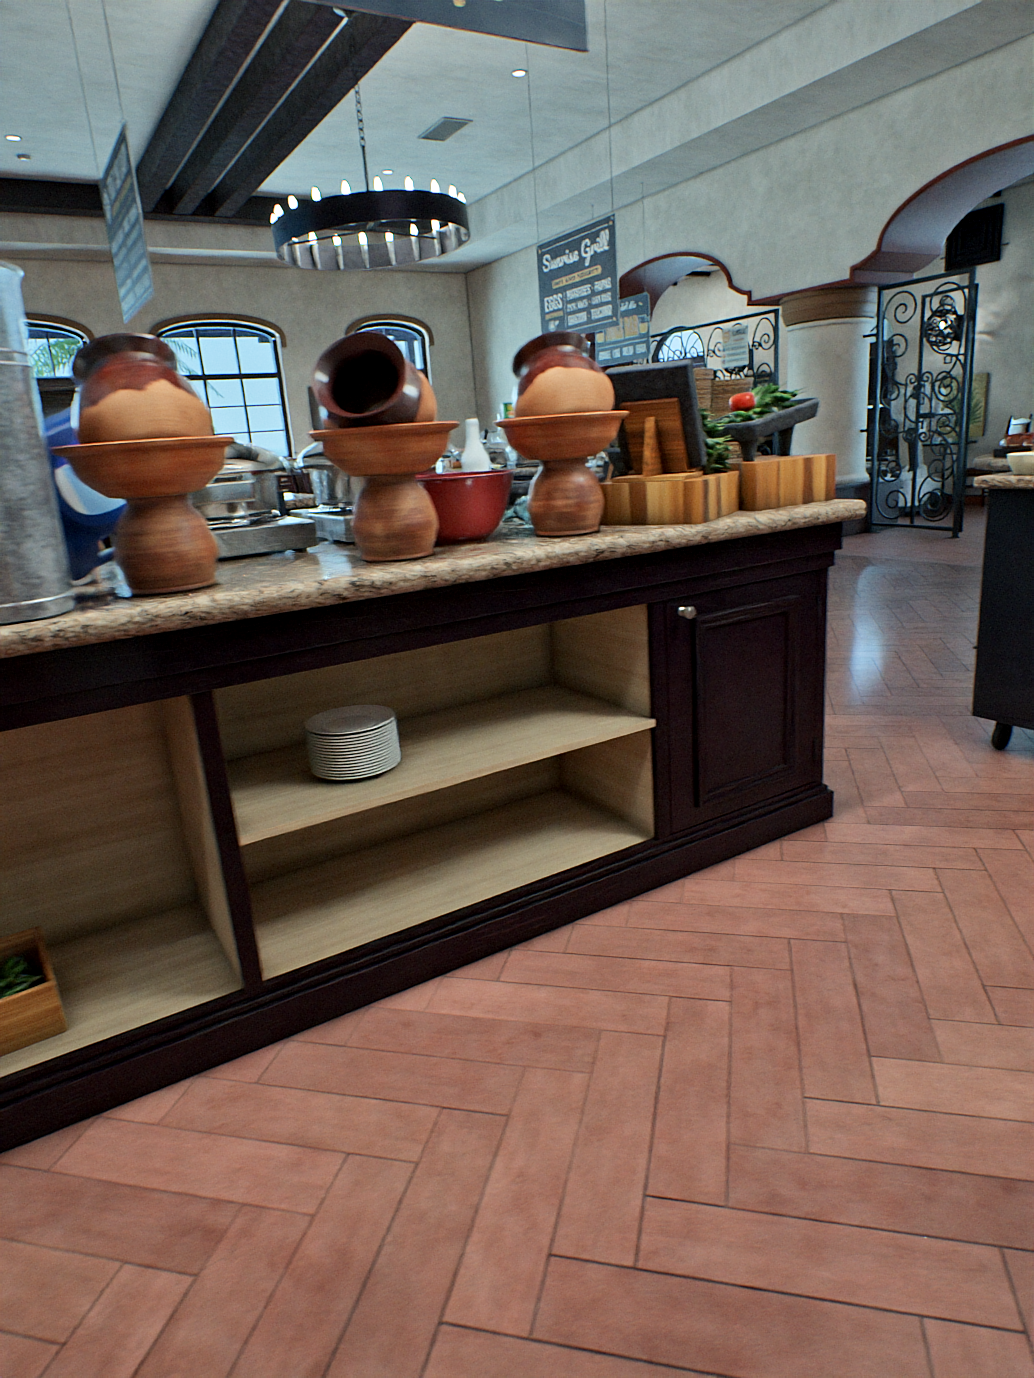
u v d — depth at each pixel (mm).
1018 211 9110
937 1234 1247
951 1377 1063
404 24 5683
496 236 10894
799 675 2391
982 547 7130
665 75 7436
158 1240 1330
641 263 9769
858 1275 1197
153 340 1488
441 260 12088
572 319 6498
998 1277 1180
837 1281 1190
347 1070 1664
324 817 1738
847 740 3151
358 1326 1177
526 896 2041
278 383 12121
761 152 8133
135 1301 1236
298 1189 1403
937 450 10414
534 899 2046
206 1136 1527
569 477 1925
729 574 2163
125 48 6245
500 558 1753
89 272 10610
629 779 2295
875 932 1980
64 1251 1323
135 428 1407
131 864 2009
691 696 2194
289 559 1916
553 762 2587
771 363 12274
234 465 1962
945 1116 1453
